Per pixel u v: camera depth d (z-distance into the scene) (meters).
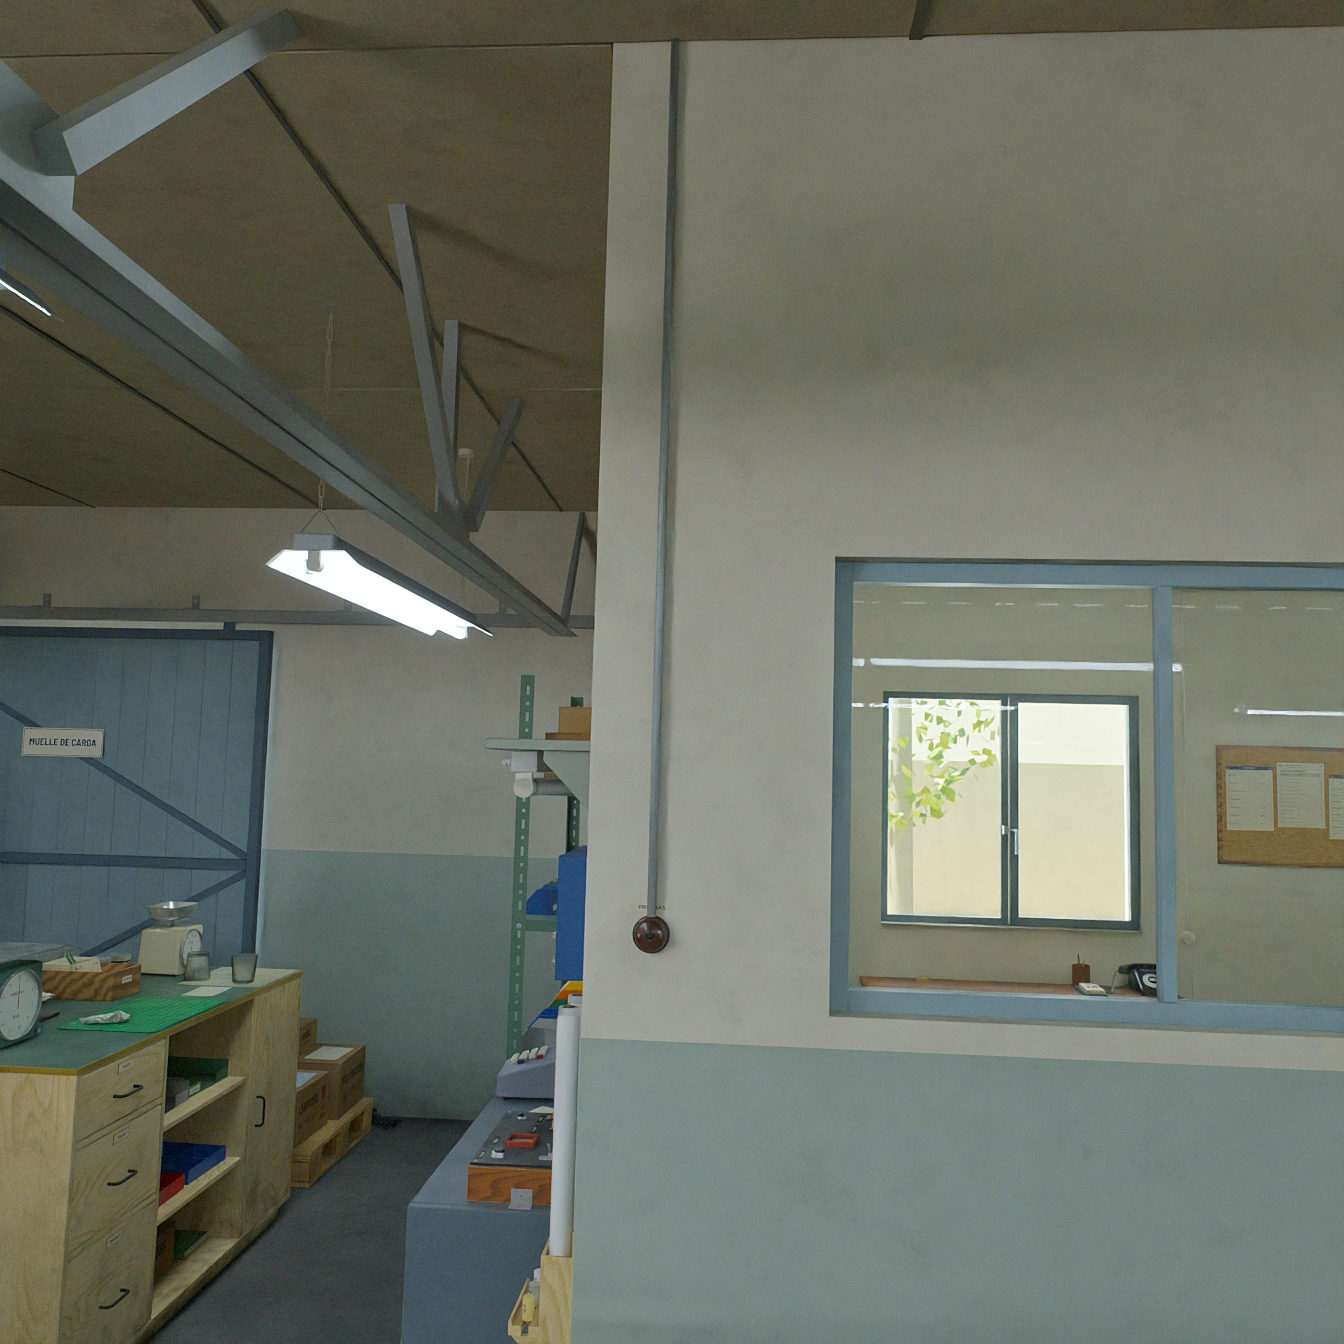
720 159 1.899
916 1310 1.709
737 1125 1.753
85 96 2.128
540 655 5.403
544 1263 1.768
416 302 2.641
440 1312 1.984
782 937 1.775
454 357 3.136
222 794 5.386
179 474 4.945
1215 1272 1.683
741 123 1.902
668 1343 1.731
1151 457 1.801
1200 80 1.851
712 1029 1.770
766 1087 1.755
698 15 1.853
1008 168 1.861
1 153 1.219
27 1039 3.028
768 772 1.800
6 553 5.649
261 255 2.778
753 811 1.796
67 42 1.966
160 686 5.457
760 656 1.818
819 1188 1.736
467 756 5.384
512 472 4.756
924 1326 1.706
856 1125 1.740
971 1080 1.734
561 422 4.051
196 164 2.361
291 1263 3.687
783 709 1.807
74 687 5.488
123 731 5.450
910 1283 1.713
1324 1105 1.693
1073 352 1.825
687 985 1.779
